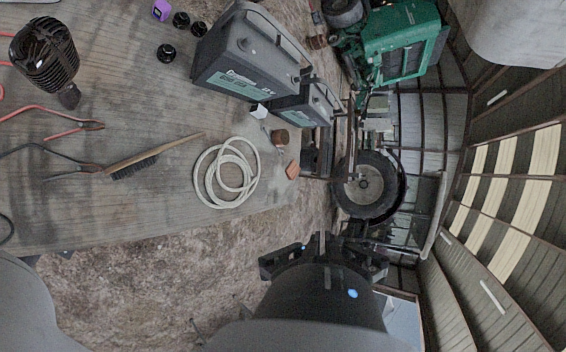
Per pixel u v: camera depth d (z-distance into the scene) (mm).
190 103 345
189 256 1055
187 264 1036
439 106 5178
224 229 1343
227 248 1383
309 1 2133
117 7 127
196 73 312
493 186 2348
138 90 234
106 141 200
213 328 1219
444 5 2777
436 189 2140
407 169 6695
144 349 579
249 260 1653
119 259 614
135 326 590
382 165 2618
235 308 1505
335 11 2449
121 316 530
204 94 372
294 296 53
